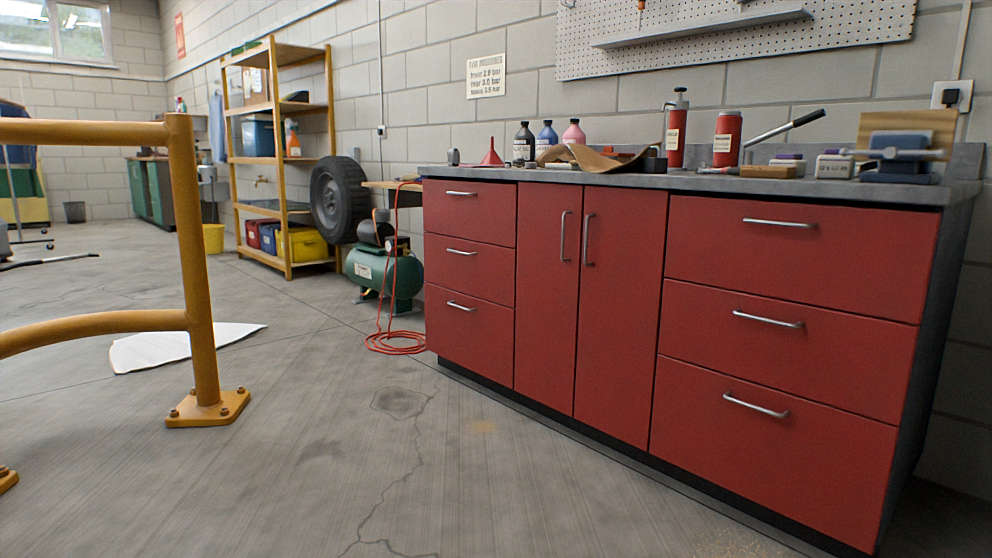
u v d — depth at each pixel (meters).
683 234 1.348
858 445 1.115
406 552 1.251
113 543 1.257
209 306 1.836
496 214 1.864
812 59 1.609
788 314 1.185
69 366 2.307
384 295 3.525
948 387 1.471
